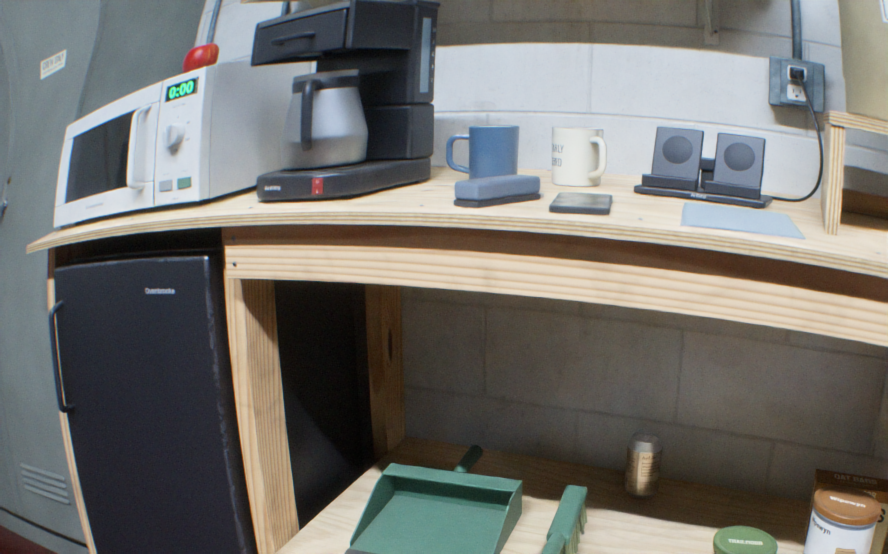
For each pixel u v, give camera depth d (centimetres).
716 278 91.0
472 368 171.3
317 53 102.6
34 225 134.8
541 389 168.7
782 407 154.7
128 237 139.5
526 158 147.5
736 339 151.6
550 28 133.5
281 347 137.2
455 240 98.3
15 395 159.7
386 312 163.2
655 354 158.0
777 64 120.8
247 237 106.8
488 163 119.4
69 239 113.8
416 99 114.7
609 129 140.3
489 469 169.5
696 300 92.9
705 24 124.4
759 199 110.2
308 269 106.3
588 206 94.1
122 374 127.7
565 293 97.4
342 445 165.0
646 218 93.5
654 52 130.6
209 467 129.9
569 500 143.2
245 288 116.3
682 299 93.4
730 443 161.4
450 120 147.9
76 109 117.8
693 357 155.9
